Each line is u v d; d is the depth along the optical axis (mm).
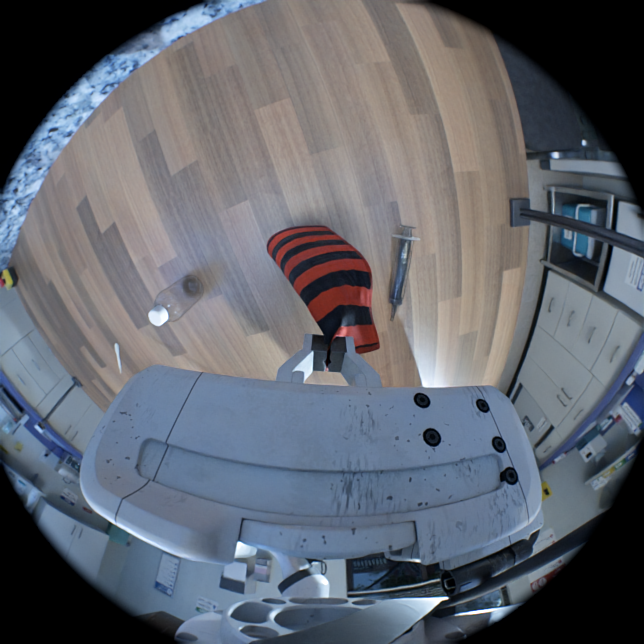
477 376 552
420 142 260
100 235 323
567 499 681
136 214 313
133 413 66
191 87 194
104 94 144
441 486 56
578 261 866
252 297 420
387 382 550
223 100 218
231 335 470
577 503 593
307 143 271
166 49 130
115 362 536
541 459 1046
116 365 544
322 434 72
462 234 342
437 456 64
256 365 518
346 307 143
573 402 786
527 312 1206
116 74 119
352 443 69
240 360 510
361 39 155
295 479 60
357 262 173
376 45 160
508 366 1506
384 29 137
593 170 324
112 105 171
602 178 434
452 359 511
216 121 239
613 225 367
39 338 881
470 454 63
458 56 146
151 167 267
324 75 202
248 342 480
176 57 147
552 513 686
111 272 374
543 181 704
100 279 381
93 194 270
